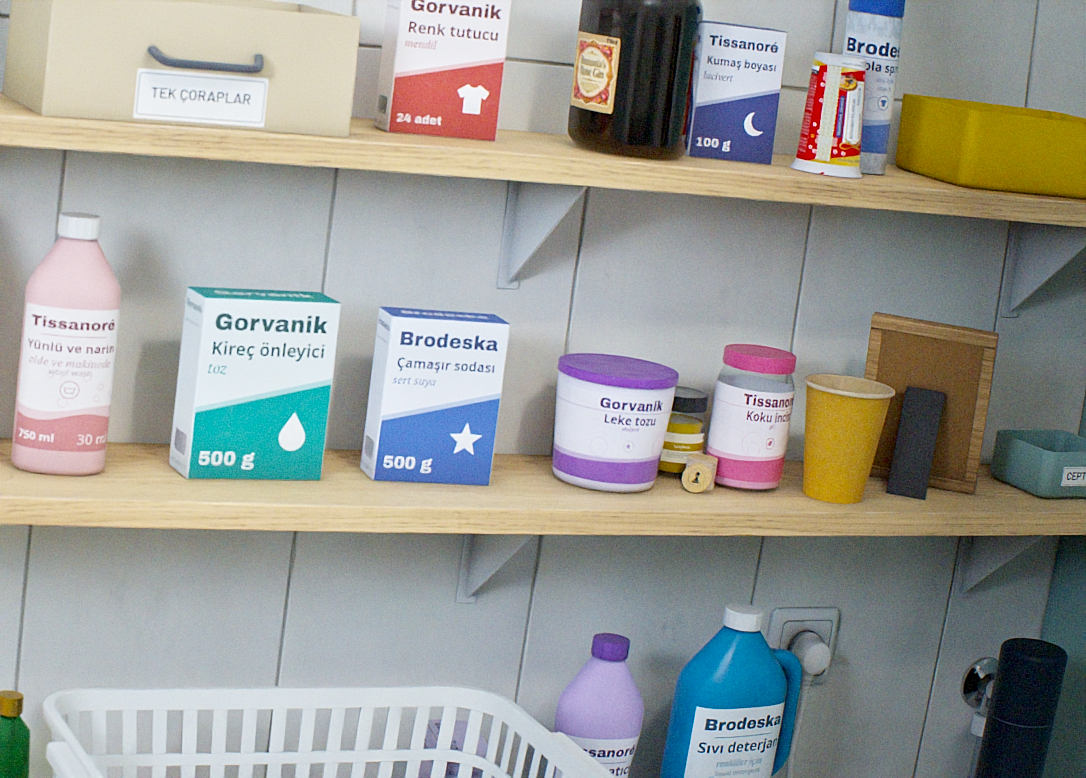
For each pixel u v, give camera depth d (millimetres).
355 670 2300
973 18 2347
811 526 2176
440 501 2086
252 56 1957
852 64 2130
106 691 2055
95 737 2057
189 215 2164
